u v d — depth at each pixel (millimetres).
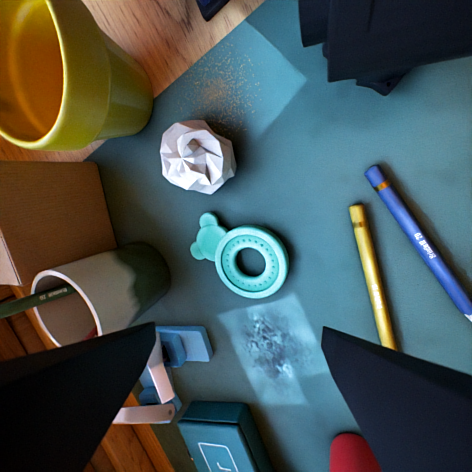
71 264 204
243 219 224
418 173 166
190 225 248
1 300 331
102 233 276
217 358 285
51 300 214
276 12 171
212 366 291
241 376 278
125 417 270
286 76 180
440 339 189
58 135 155
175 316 291
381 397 67
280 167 199
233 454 269
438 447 51
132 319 226
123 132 215
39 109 198
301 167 193
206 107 208
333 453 234
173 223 255
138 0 206
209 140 180
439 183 163
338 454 228
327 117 177
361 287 201
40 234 217
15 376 51
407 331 197
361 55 72
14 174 201
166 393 231
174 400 325
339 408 241
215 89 201
